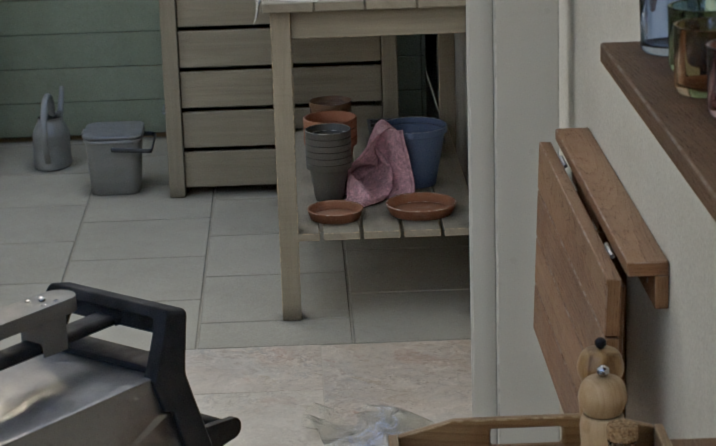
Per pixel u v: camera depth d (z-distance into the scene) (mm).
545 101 3855
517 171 3893
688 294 2791
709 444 2382
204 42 6506
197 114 6572
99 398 2788
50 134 6977
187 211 6483
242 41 6508
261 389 4972
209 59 6522
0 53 7306
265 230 6257
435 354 5168
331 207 5569
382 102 6599
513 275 3952
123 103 7372
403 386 4961
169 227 6320
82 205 6597
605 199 3233
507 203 3910
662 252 2960
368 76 6553
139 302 2906
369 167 5792
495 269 3976
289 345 5269
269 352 5220
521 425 2316
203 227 6308
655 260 2925
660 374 3039
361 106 6582
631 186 3239
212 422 2943
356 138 5845
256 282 5771
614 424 2033
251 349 5245
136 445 2822
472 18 3832
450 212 5495
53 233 6296
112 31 7296
